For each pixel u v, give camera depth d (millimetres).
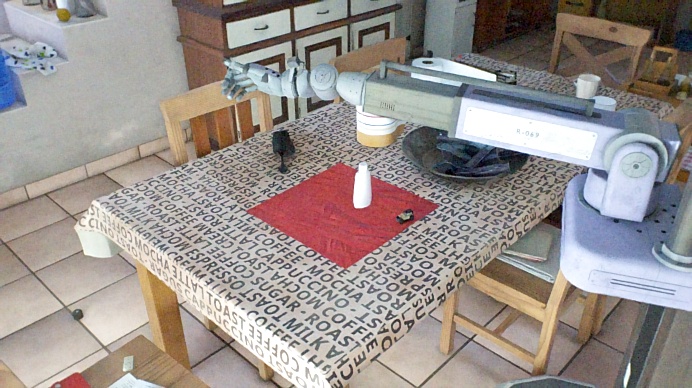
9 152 3093
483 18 5281
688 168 2601
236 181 1838
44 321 2423
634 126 1123
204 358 2251
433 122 1256
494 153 1880
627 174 1115
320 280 1424
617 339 2331
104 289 2595
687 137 2215
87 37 3175
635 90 2580
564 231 1200
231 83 1378
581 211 1210
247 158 1971
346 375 1207
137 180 3428
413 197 1752
